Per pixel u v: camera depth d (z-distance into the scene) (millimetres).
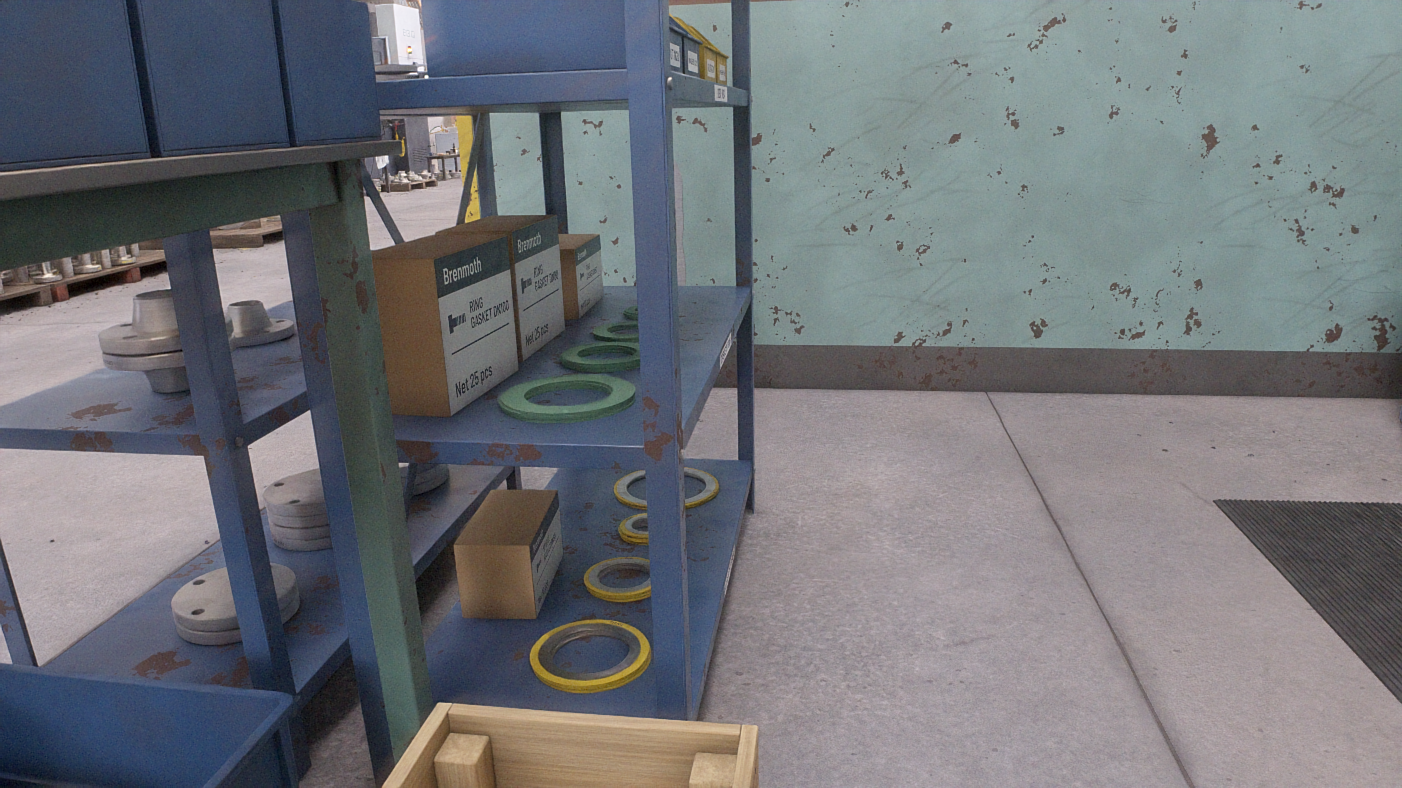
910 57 2649
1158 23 2525
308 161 716
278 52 700
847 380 2972
